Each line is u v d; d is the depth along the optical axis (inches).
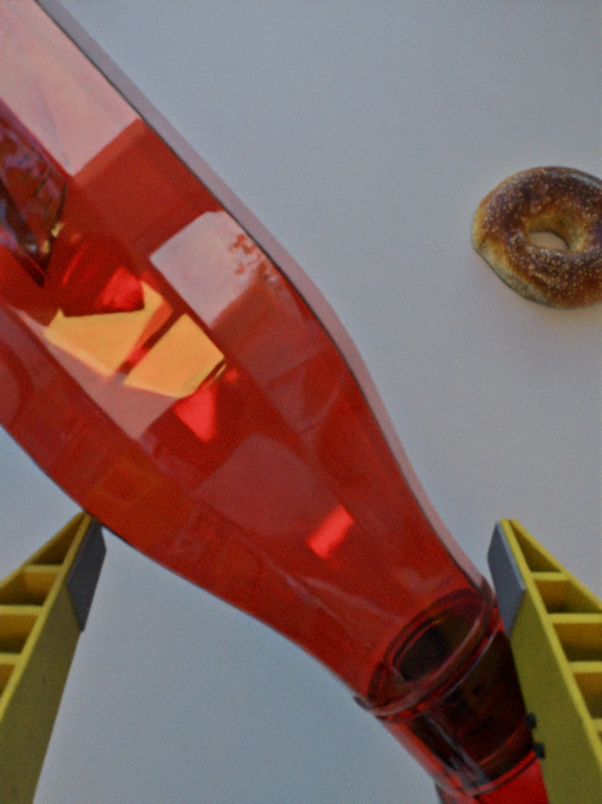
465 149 17.58
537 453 15.75
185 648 14.61
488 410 15.97
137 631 14.67
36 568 5.49
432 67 18.15
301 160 17.41
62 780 13.94
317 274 16.68
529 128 17.77
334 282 16.64
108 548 15.06
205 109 17.71
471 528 15.32
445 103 17.89
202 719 14.28
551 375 16.20
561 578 5.51
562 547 15.26
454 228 17.05
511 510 15.43
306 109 17.76
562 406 16.03
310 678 14.51
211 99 17.78
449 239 16.97
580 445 15.82
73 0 18.44
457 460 15.68
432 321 16.46
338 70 18.06
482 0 18.70
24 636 5.22
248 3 18.52
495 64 18.21
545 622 5.07
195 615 14.77
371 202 17.17
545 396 16.07
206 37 18.23
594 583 15.09
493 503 15.46
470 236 17.00
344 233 16.95
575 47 18.40
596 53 18.37
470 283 16.71
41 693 4.91
